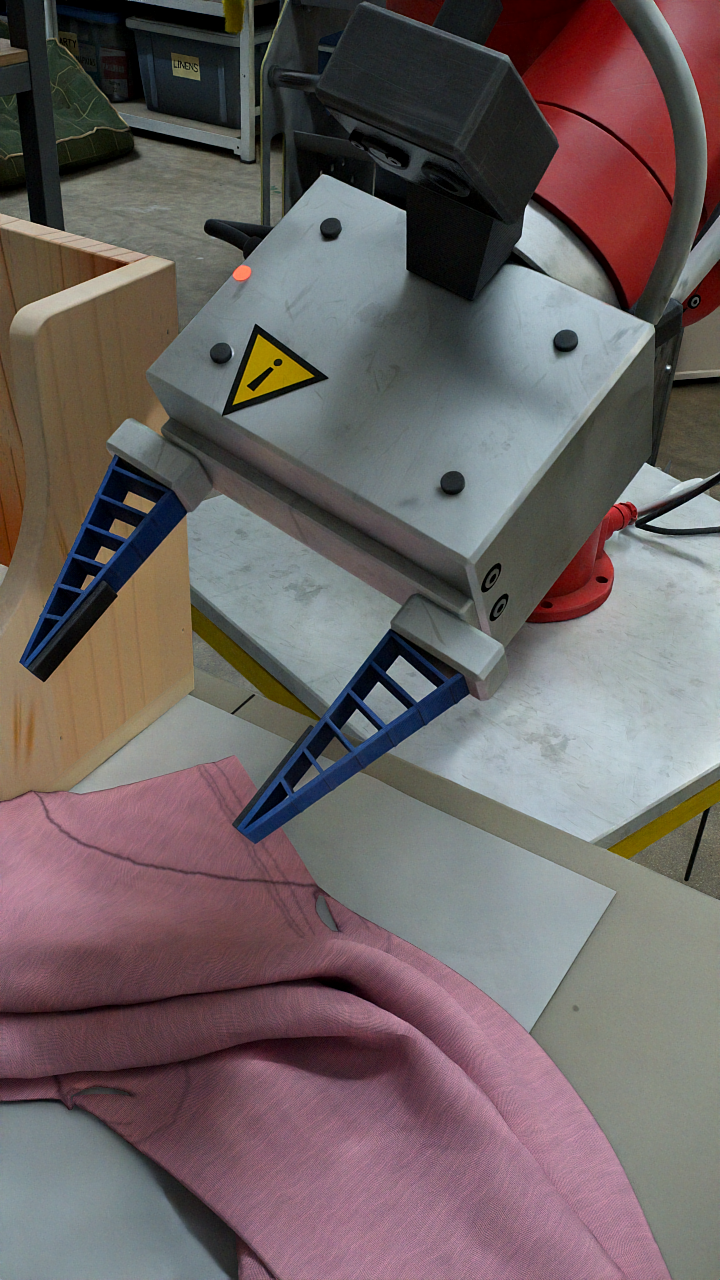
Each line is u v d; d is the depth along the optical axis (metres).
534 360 0.310
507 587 0.319
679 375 3.043
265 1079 0.388
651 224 0.333
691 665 0.796
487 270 0.316
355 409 0.314
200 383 0.328
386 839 0.494
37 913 0.439
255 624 0.810
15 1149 0.378
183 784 0.511
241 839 0.487
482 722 0.740
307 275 0.336
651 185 0.331
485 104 0.258
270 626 0.809
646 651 0.806
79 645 0.478
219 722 0.547
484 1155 0.369
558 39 0.355
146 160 4.496
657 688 0.775
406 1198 0.365
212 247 3.767
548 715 0.748
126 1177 0.373
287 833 0.493
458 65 0.260
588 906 0.470
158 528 0.349
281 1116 0.379
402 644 0.312
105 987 0.397
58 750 0.491
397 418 0.311
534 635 0.815
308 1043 0.406
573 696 0.764
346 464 0.308
